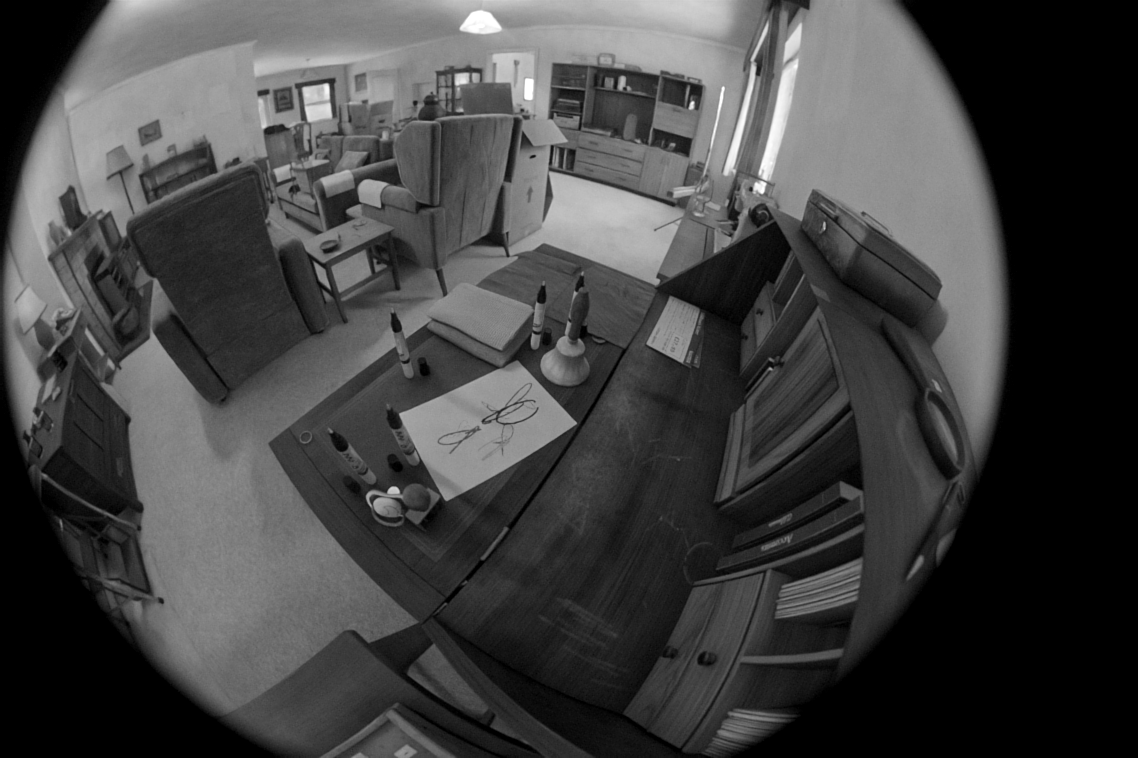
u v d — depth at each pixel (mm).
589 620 209
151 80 1320
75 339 580
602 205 3413
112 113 1050
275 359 1383
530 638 196
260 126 3031
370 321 1670
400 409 422
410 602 220
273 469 929
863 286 200
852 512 100
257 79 4592
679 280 652
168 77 1511
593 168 4089
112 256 1188
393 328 398
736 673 71
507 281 688
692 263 815
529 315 561
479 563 280
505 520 307
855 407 98
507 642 192
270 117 5509
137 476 644
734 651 92
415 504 239
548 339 530
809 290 333
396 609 625
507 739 102
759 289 533
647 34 2832
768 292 483
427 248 1662
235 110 2592
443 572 253
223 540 635
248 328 1136
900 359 124
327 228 2160
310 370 1357
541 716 78
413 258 1796
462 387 460
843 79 397
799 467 193
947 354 103
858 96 334
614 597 228
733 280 566
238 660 285
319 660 149
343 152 2525
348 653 168
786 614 90
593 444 390
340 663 154
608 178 4039
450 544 280
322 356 1437
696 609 181
